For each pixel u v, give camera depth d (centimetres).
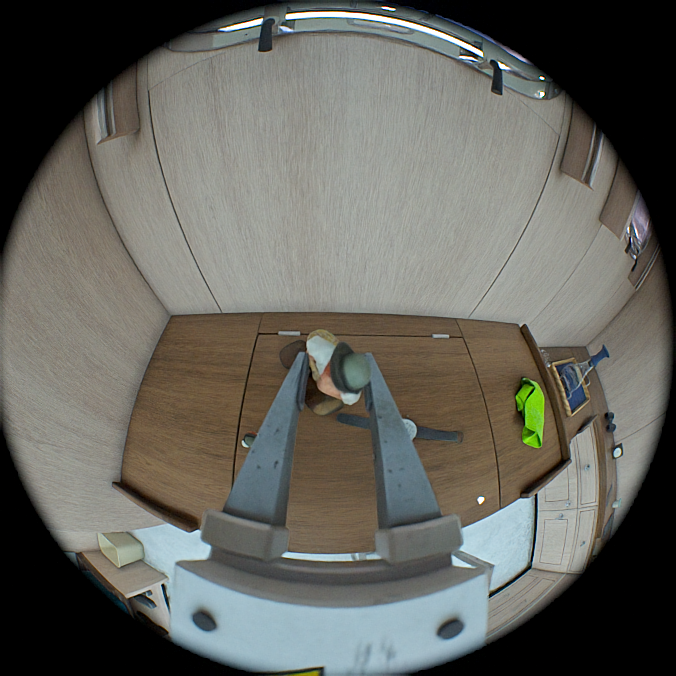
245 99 9.6
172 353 35.3
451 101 8.4
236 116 11.4
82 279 13.7
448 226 25.1
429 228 25.9
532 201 16.3
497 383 33.2
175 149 12.5
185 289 35.5
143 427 25.0
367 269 33.7
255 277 34.7
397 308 42.1
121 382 24.8
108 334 21.7
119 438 21.1
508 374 34.4
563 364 50.3
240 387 32.2
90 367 16.9
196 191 19.3
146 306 32.6
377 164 18.5
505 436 26.3
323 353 8.8
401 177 19.7
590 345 54.4
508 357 37.1
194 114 9.1
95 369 18.1
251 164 17.8
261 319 41.5
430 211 23.5
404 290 37.6
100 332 19.6
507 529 50.2
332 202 23.6
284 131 14.5
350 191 22.1
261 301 40.2
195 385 31.6
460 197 20.5
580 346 58.5
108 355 21.7
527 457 22.7
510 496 19.0
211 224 24.5
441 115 10.8
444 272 33.0
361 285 36.9
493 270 30.8
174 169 15.1
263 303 40.7
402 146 15.9
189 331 38.9
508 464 22.9
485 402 31.0
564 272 25.5
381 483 5.3
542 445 23.3
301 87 9.3
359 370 6.8
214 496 20.9
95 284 17.1
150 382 30.7
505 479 21.3
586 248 16.8
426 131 13.4
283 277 35.1
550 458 20.9
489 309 40.7
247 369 34.3
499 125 8.5
